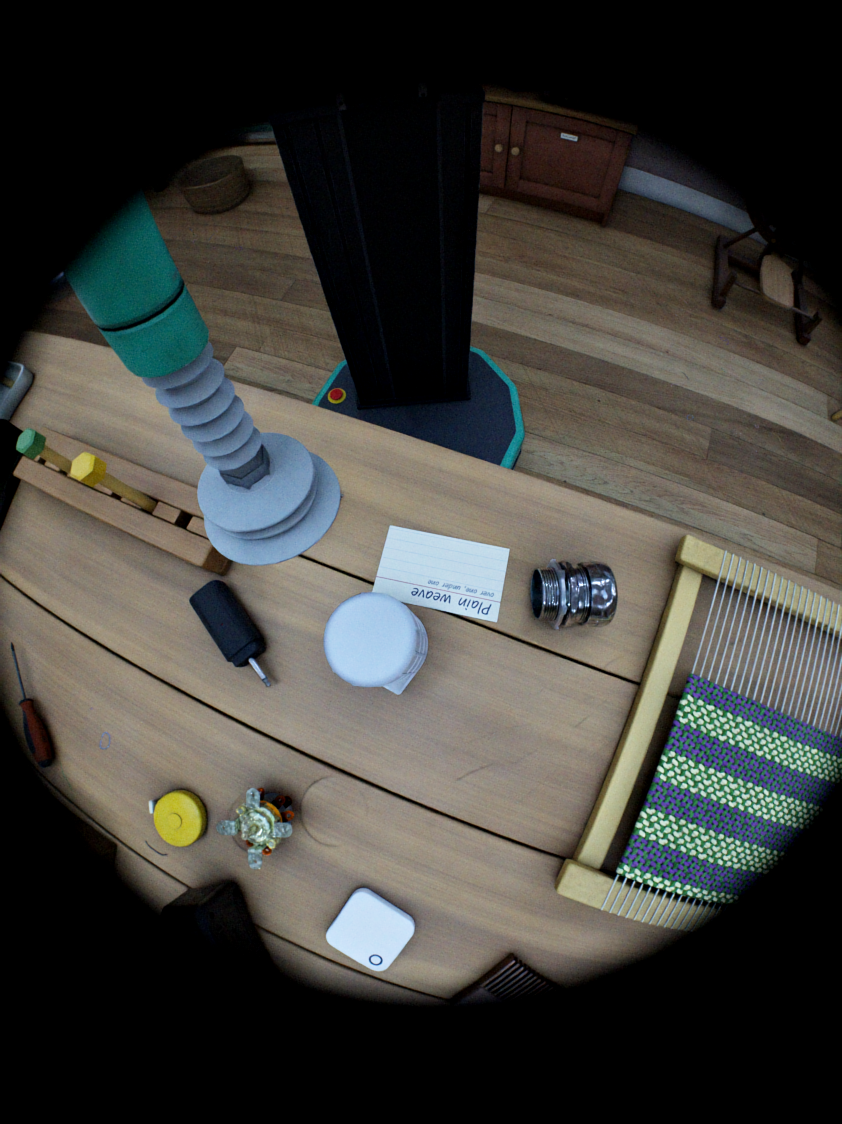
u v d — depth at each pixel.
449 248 0.637
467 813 0.341
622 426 1.283
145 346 0.066
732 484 1.217
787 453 1.246
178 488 0.388
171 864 0.327
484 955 0.303
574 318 1.417
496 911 0.315
